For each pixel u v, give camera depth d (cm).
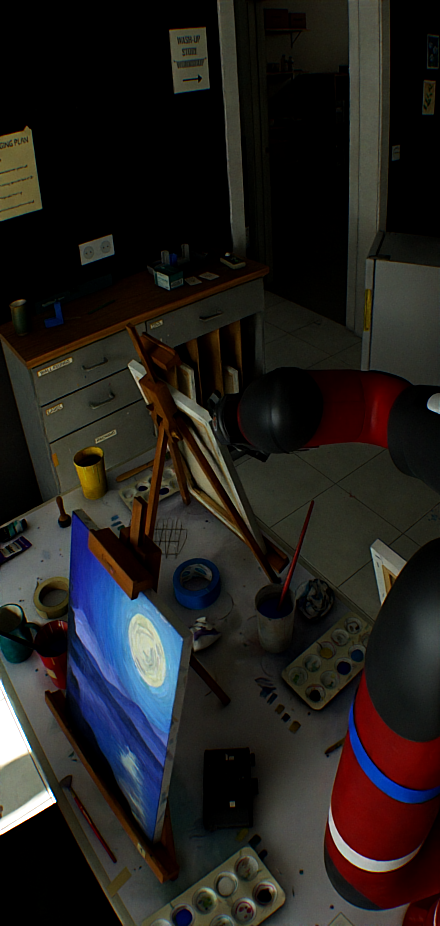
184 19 221.8
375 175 335.8
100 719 92.8
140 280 252.9
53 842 116.5
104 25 202.9
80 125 216.3
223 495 125.4
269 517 268.4
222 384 271.7
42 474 252.1
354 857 49.4
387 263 267.6
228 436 78.7
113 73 214.7
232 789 94.2
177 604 134.4
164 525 155.4
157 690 76.3
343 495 276.2
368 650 40.5
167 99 234.5
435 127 350.8
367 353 296.0
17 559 148.8
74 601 93.6
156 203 253.3
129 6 205.1
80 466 158.8
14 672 121.6
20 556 149.6
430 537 250.3
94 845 92.4
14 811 168.3
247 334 283.4
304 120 666.1
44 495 266.7
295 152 679.8
